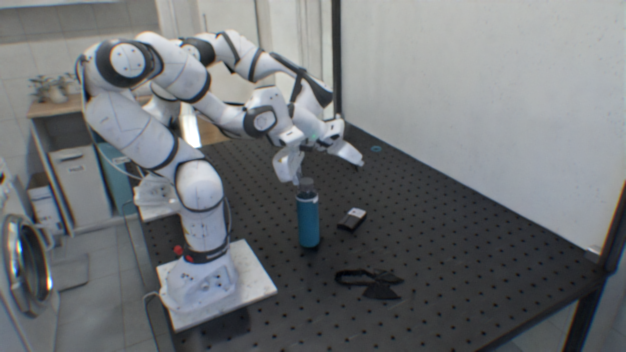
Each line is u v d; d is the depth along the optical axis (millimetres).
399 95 1967
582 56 1187
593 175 1242
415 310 1110
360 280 1222
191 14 4759
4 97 2584
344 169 1883
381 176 1811
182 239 1434
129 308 2159
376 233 1431
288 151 1261
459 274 1232
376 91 2123
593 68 1170
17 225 1693
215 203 998
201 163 1043
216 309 1115
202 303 1125
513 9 1341
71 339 1988
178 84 1005
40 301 1740
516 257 1294
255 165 1950
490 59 1465
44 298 1828
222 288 1173
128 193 2825
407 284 1201
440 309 1111
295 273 1258
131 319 2091
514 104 1424
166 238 1443
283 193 1702
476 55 1512
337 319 1090
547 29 1260
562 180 1337
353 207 1588
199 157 1074
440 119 1764
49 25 2542
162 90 1446
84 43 2659
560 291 1157
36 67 2596
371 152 2043
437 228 1447
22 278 1612
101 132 908
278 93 1214
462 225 1458
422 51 1756
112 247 2641
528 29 1312
